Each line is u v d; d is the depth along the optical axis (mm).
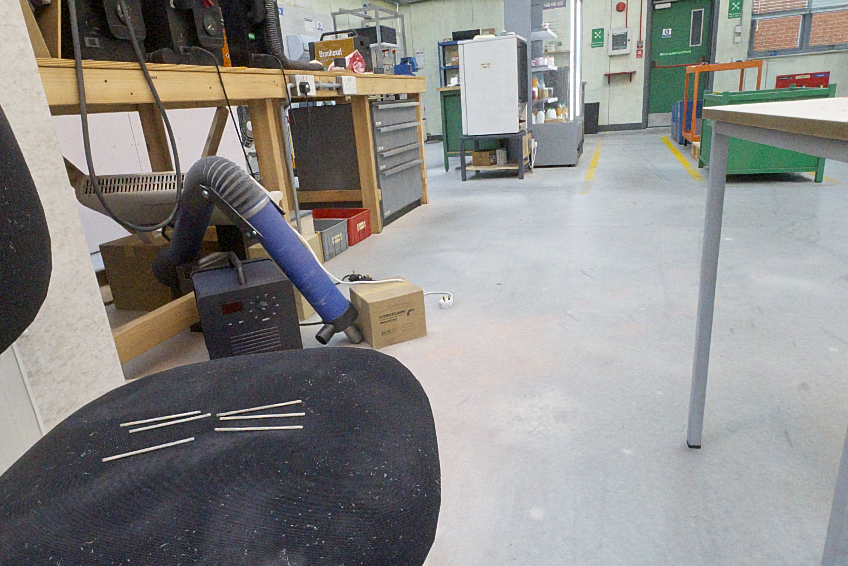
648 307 1957
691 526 982
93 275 884
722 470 1116
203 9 1954
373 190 3344
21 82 769
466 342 1799
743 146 3941
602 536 977
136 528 424
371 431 531
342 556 393
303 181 3614
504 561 942
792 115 656
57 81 1385
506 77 4892
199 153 4387
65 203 835
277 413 559
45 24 1444
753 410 1306
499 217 3602
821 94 3685
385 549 403
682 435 1236
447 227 3443
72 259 849
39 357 804
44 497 468
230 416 557
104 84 1512
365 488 455
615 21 9172
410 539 419
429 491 472
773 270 2219
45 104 802
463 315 2025
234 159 4791
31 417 798
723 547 933
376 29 7767
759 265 2290
